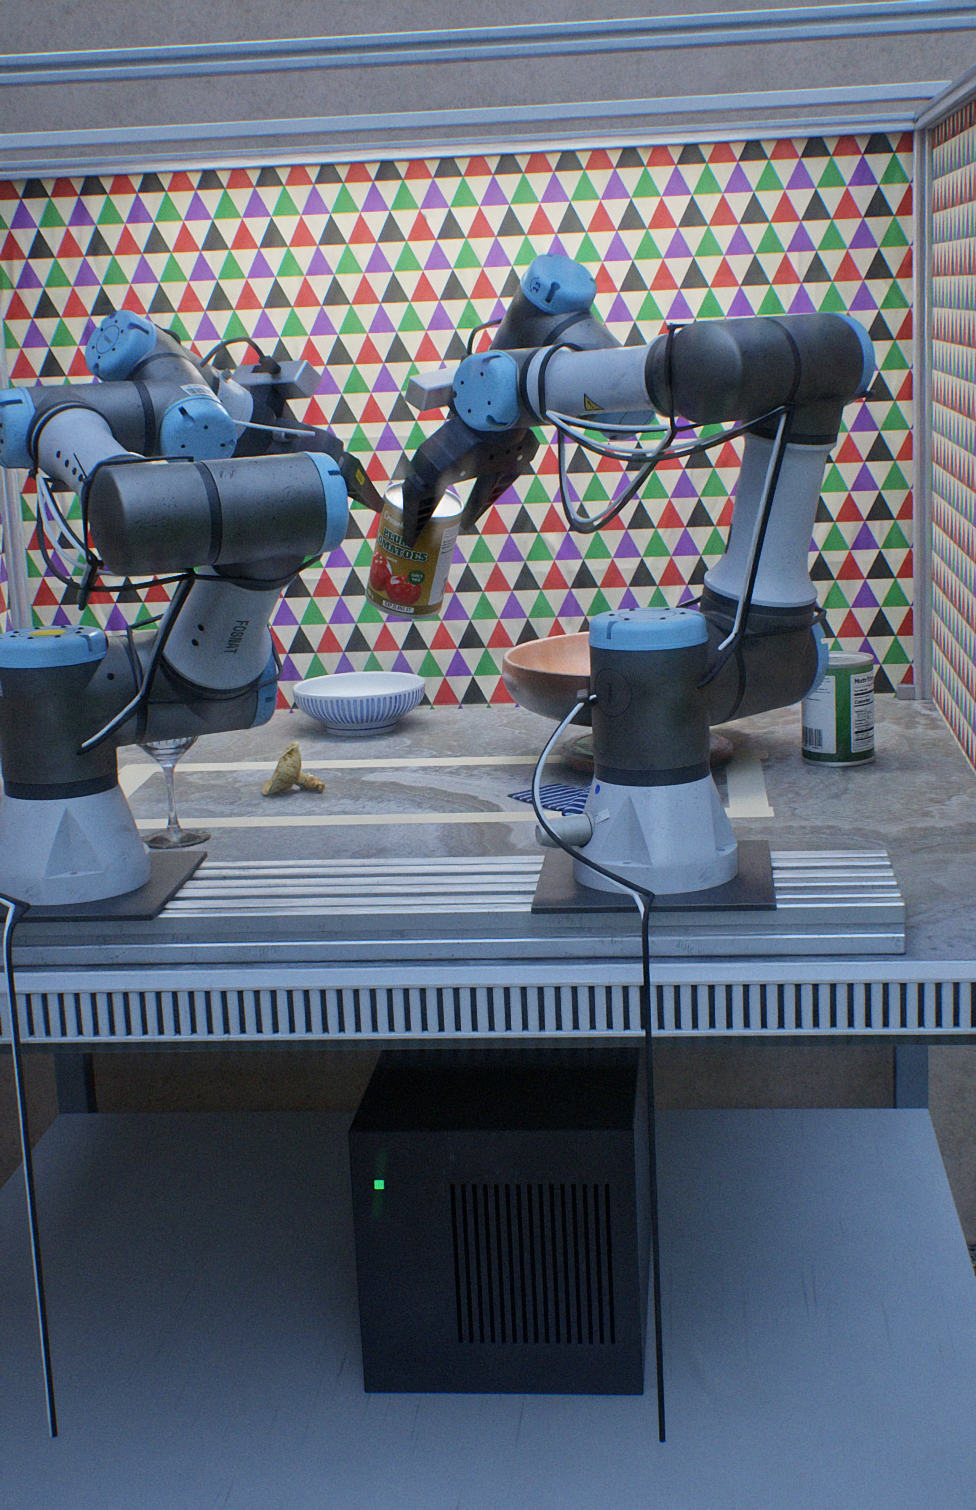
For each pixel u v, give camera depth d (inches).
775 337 59.52
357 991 61.01
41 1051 63.98
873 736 85.25
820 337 60.89
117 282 97.36
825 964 60.55
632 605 98.33
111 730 63.56
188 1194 94.47
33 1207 62.22
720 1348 78.65
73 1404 76.91
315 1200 93.18
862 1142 96.69
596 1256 74.52
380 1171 74.64
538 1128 73.84
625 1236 74.26
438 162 94.77
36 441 61.86
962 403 83.26
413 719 98.21
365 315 96.58
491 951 61.96
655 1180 60.13
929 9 54.64
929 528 95.45
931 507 95.25
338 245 96.01
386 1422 74.60
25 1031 62.17
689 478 96.77
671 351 59.58
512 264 95.43
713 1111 101.07
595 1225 74.26
